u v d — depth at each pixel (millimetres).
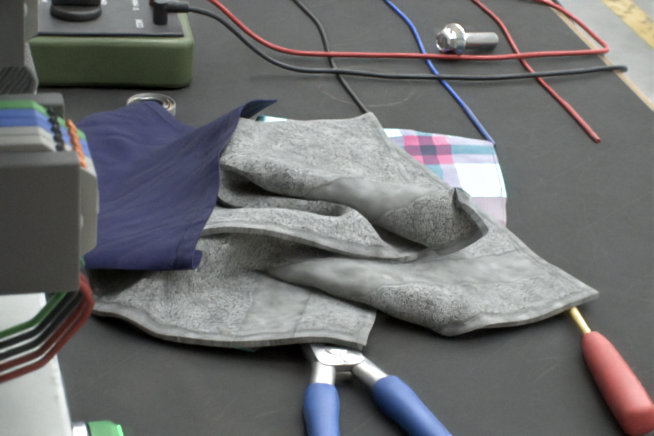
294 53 1150
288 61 1150
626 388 784
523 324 855
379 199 886
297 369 808
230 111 971
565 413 794
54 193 478
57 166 475
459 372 818
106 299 841
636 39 3626
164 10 1083
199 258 835
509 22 1251
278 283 864
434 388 803
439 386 805
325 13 1237
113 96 1074
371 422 774
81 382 784
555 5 1285
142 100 1056
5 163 471
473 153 1014
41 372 560
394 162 978
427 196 885
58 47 1062
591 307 884
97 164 953
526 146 1058
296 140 968
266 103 1007
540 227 961
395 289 845
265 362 811
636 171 1038
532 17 1264
